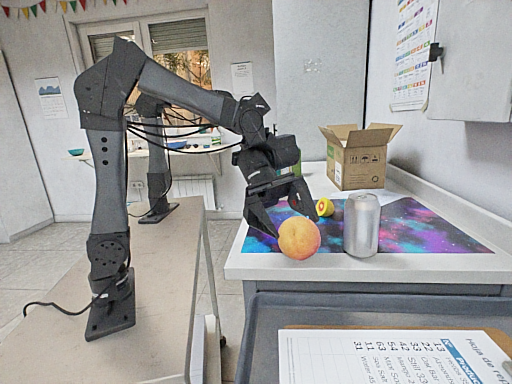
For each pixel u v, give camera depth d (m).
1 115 2.777
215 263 2.179
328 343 0.369
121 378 0.345
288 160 0.549
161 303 0.482
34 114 3.000
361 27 1.310
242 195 2.994
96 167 0.410
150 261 0.630
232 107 0.473
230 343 1.399
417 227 0.621
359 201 0.479
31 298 1.888
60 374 0.356
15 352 0.397
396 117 1.041
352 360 0.342
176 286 0.528
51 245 2.725
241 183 2.952
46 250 2.623
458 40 0.531
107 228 0.436
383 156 0.867
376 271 0.474
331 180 1.072
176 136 0.534
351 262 0.500
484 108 0.467
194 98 0.444
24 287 2.026
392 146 1.088
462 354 0.340
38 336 0.425
